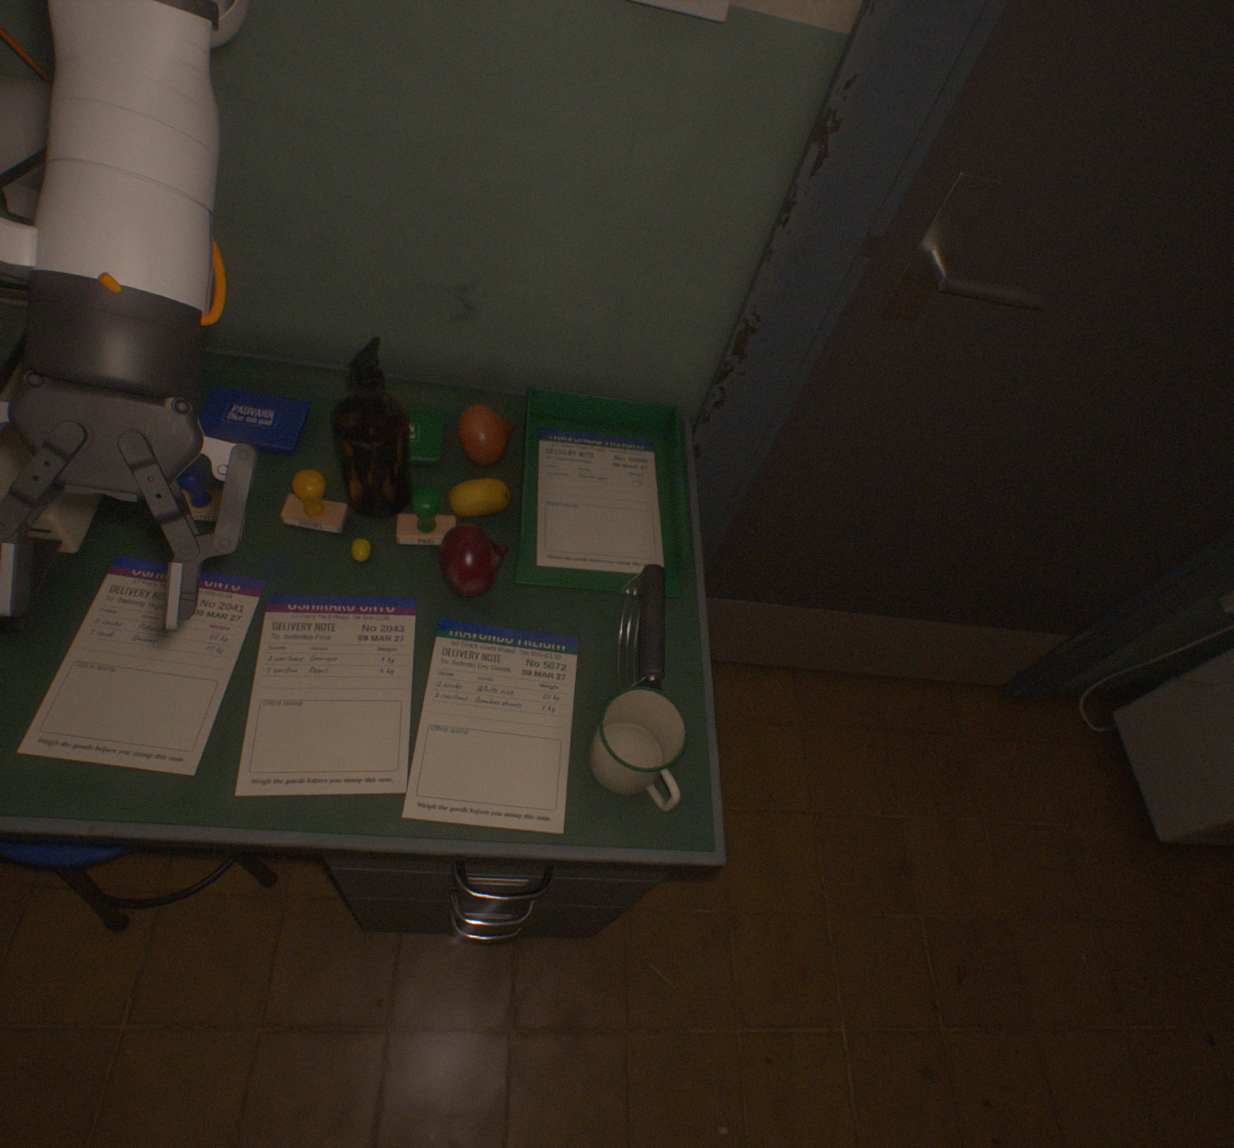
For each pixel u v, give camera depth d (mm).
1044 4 650
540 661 796
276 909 1281
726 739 1618
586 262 860
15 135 601
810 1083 1304
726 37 670
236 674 726
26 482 358
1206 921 1618
